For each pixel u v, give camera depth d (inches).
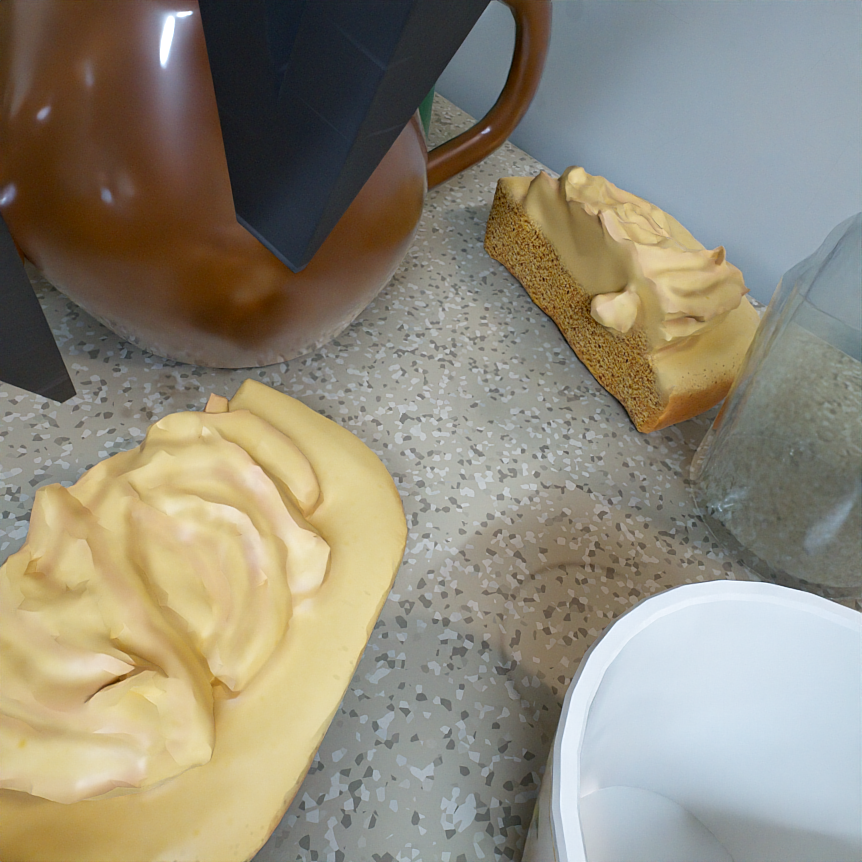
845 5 10.80
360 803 6.71
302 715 5.93
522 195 11.52
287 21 2.79
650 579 8.74
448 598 8.13
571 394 10.57
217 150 7.05
